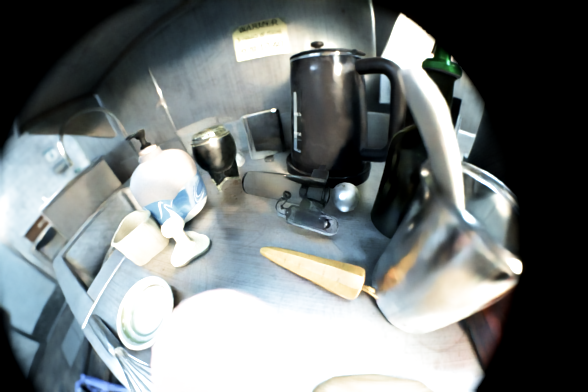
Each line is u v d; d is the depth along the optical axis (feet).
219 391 0.178
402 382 0.246
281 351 0.204
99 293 0.732
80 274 1.300
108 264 0.890
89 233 1.706
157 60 0.904
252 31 0.666
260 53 0.803
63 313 4.159
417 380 0.237
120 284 0.741
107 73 0.947
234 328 0.241
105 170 1.961
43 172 3.233
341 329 0.417
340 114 0.586
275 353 0.204
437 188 0.167
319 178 0.720
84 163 4.928
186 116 1.391
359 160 0.750
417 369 0.257
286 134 1.270
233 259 0.689
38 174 3.045
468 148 0.597
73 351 2.963
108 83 1.072
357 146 0.690
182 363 0.213
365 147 0.721
